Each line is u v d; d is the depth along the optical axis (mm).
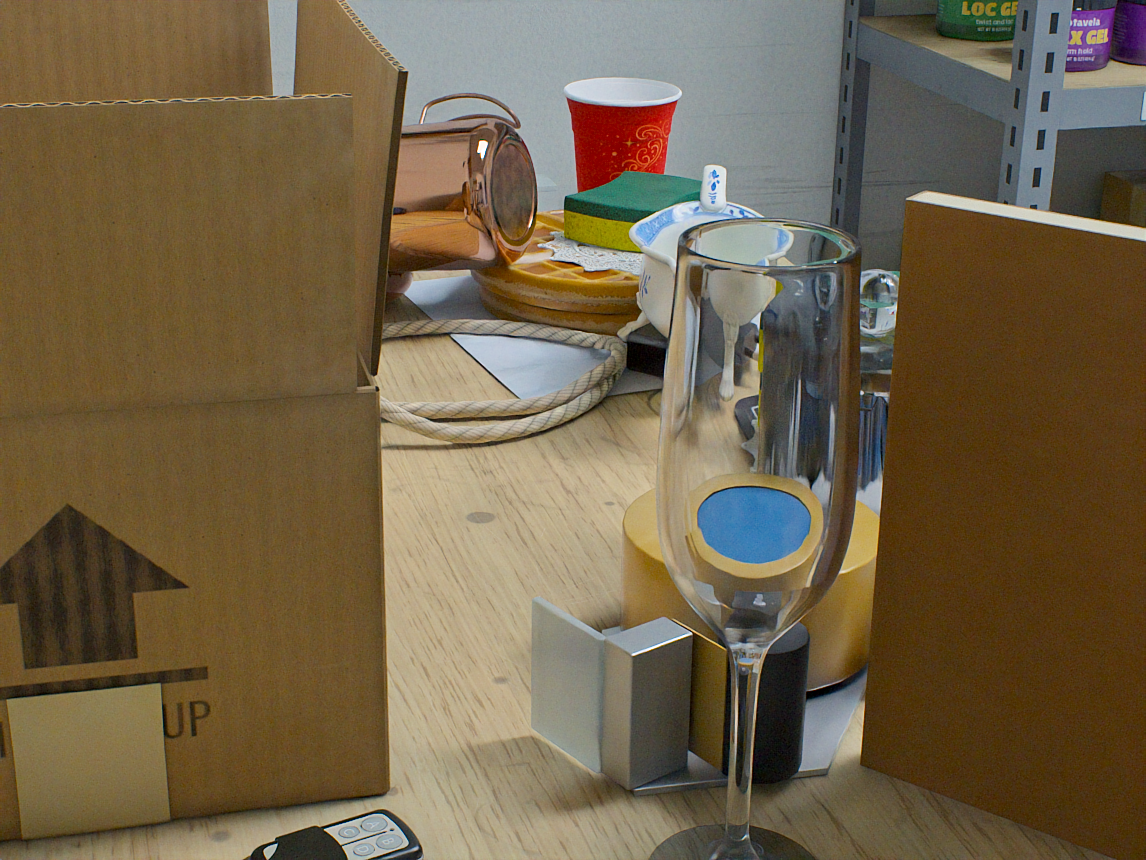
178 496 596
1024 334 589
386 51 596
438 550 842
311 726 638
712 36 2205
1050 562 608
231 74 816
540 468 931
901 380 621
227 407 589
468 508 885
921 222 599
